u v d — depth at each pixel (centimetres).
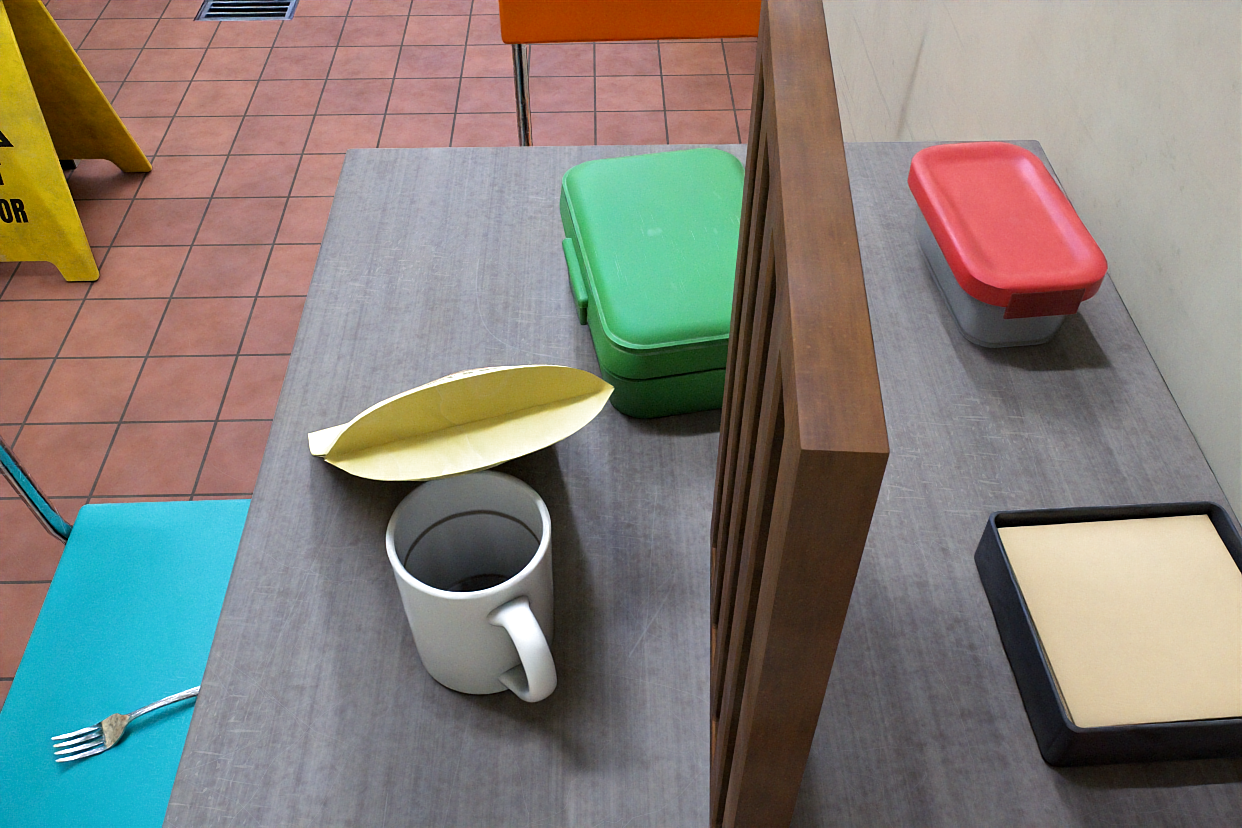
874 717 56.3
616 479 67.5
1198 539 60.1
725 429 54.6
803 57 35.5
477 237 84.5
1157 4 79.9
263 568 62.8
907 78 144.7
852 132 176.7
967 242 73.0
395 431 52.0
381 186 89.2
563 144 227.7
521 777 54.0
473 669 54.8
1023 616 56.1
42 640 92.9
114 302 192.5
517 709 56.6
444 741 55.4
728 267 70.1
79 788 83.8
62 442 169.3
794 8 37.9
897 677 57.9
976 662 58.6
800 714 31.9
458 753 54.9
